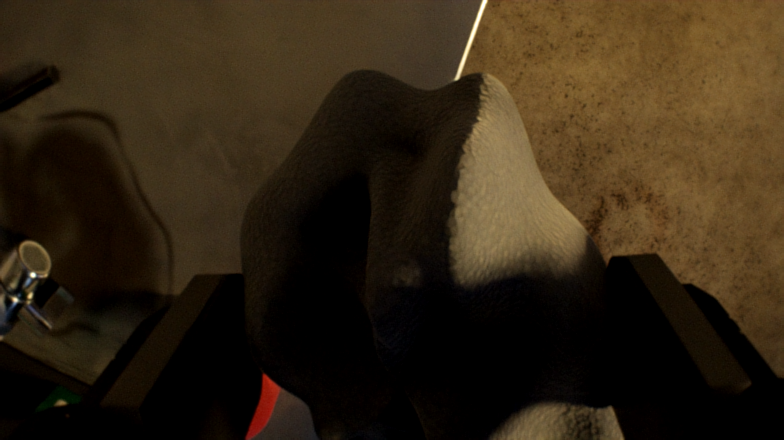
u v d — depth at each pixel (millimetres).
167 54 231
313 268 88
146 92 237
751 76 1023
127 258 260
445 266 69
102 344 276
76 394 284
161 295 265
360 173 89
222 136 240
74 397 281
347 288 89
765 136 1056
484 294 75
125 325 272
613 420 90
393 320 72
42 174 251
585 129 1083
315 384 81
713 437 54
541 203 87
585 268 81
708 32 1007
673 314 70
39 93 239
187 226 253
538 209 84
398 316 72
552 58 1048
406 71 228
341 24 224
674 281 78
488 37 1045
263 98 235
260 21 225
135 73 234
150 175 247
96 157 246
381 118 94
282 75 231
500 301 78
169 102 237
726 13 992
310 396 79
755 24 992
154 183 248
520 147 89
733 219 1112
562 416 90
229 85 234
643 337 74
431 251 70
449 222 67
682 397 60
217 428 78
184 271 260
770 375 62
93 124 242
